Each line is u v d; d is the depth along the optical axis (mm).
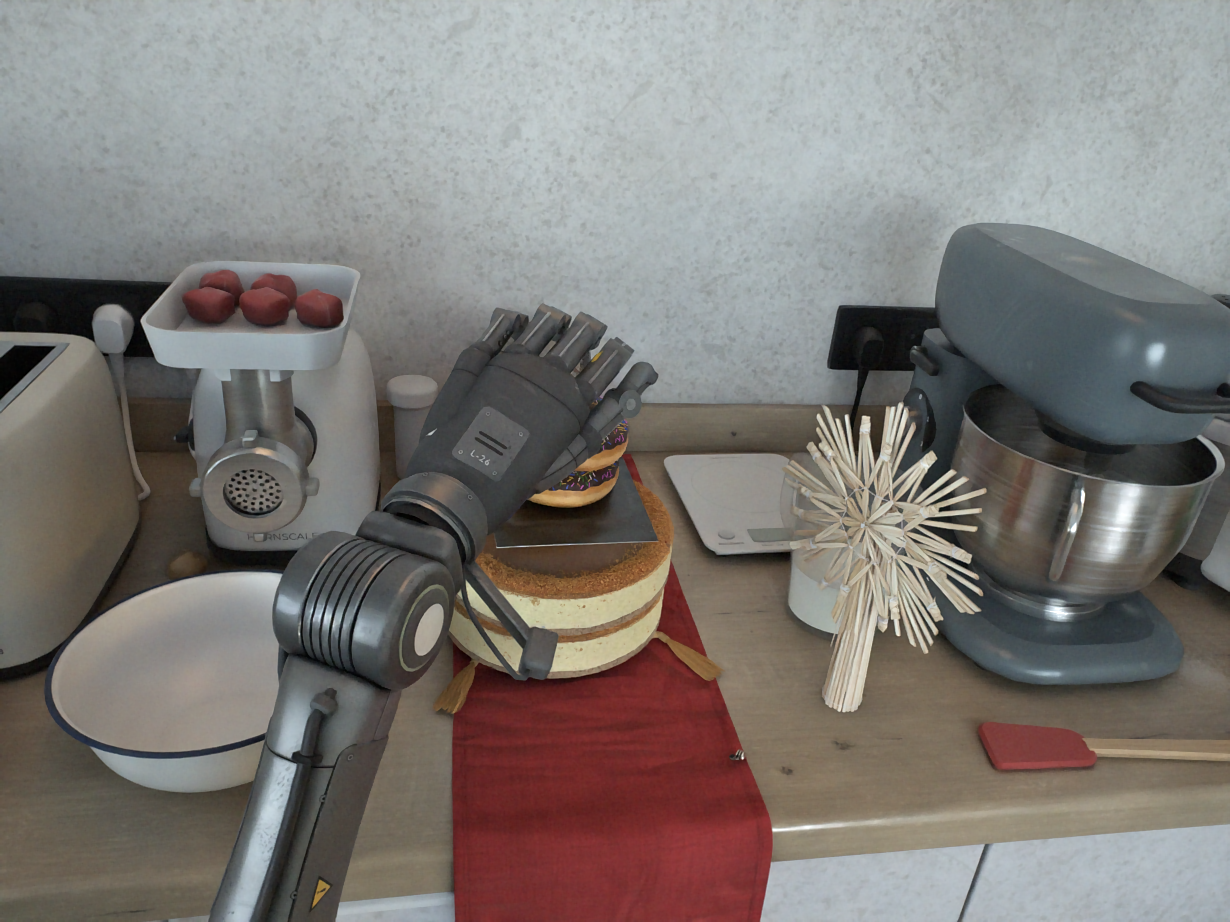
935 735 748
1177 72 1074
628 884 636
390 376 1077
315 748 480
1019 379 809
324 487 841
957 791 696
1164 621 865
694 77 984
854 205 1080
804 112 1021
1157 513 746
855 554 877
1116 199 1134
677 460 1109
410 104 948
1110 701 806
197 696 710
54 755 653
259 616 742
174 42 889
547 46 946
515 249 1034
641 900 645
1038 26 1023
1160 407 688
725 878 653
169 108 913
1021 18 1016
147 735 669
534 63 951
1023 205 1116
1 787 626
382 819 627
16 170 916
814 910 737
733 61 984
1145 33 1047
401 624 482
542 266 1048
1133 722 784
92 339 992
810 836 662
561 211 1024
